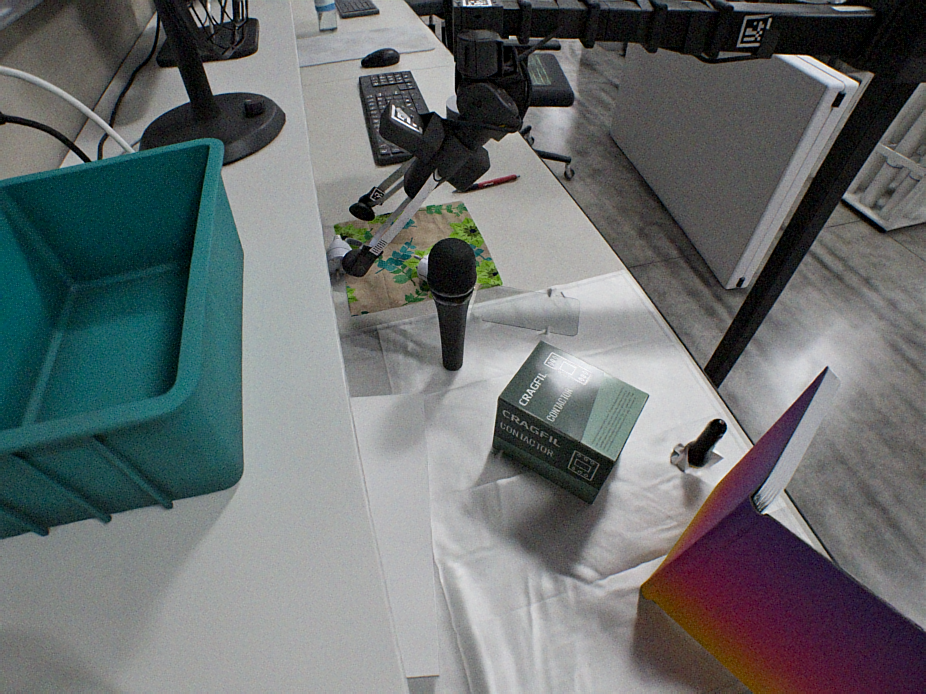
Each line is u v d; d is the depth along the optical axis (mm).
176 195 390
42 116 570
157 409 205
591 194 2136
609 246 742
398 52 1261
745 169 1522
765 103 1383
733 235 1636
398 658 234
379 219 792
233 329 343
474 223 780
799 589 261
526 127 2325
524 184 855
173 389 212
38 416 326
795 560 253
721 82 1566
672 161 1955
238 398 321
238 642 238
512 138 969
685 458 493
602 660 383
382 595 255
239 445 299
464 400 562
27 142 530
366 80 1150
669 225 1986
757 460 341
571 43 3521
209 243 282
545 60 1974
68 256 396
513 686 373
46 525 268
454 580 431
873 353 1517
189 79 542
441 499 485
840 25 506
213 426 252
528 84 533
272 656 234
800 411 308
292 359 363
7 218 349
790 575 262
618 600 415
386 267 712
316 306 399
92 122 667
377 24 1526
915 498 1185
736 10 501
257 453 312
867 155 593
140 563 264
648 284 1752
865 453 1277
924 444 1288
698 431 526
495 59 483
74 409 330
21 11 518
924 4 467
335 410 334
